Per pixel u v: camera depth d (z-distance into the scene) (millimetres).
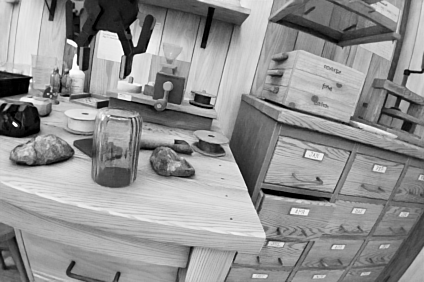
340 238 599
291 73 496
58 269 375
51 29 759
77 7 263
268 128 514
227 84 874
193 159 428
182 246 290
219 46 827
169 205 263
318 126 467
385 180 545
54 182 241
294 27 741
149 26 279
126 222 227
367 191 551
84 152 336
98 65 819
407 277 603
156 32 797
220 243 243
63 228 272
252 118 663
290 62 513
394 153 522
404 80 658
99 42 792
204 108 645
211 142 453
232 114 912
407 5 794
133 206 243
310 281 652
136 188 281
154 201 263
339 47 849
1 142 286
